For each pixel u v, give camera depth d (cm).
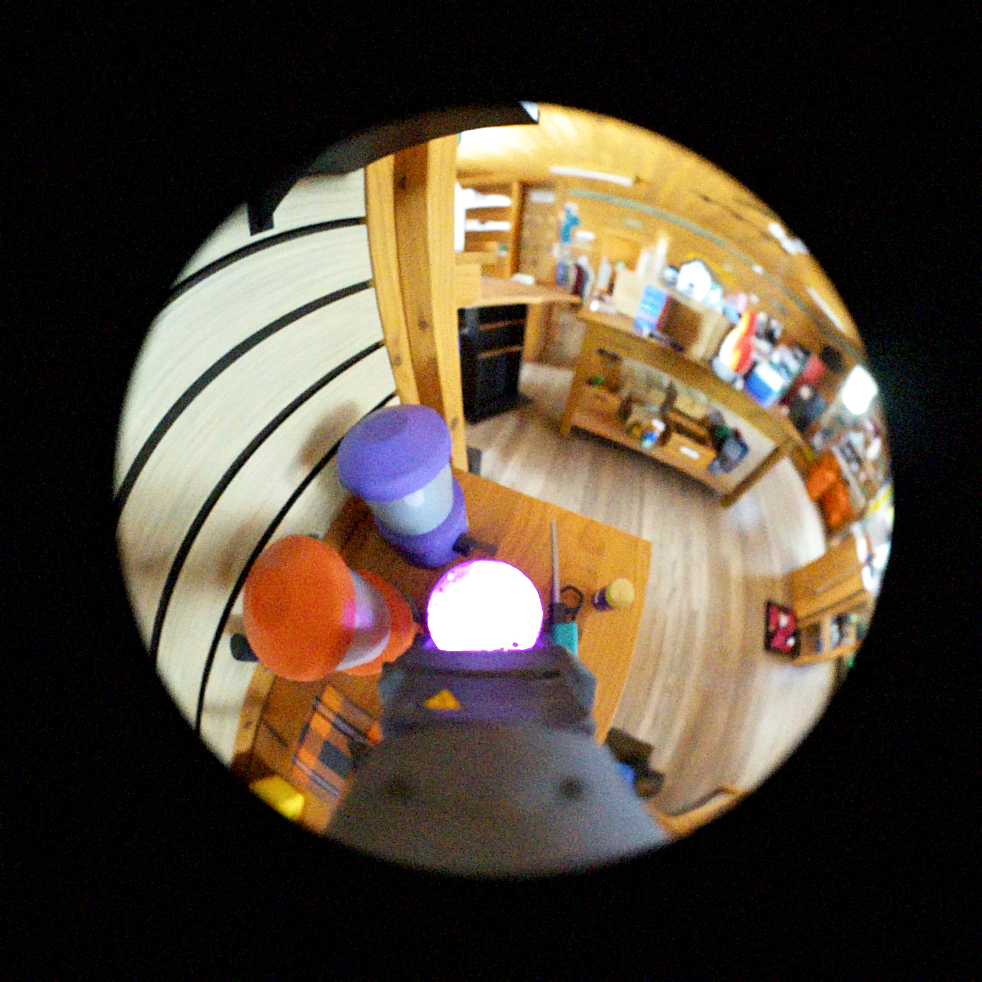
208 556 9.2
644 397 158.9
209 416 7.7
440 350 26.6
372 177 5.8
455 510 25.9
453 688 8.0
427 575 30.0
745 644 78.6
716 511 135.9
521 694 7.7
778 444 80.8
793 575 97.1
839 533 107.4
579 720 5.6
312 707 16.3
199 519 8.7
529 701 7.1
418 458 16.5
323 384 18.8
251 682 12.7
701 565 112.1
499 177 74.9
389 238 13.5
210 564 9.3
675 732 57.6
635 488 142.3
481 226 131.1
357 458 15.7
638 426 137.6
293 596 9.3
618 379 165.9
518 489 136.3
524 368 220.1
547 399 189.8
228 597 11.1
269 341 10.2
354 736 15.5
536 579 30.7
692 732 54.7
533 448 155.4
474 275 27.4
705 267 54.1
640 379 155.0
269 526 17.1
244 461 12.3
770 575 103.6
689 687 71.7
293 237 6.2
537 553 32.8
